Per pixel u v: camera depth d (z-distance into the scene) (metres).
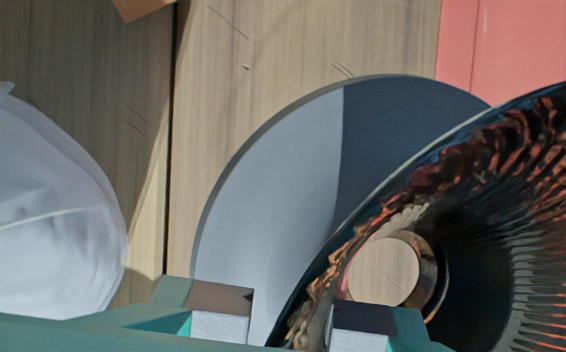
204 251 0.203
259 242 0.205
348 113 0.202
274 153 0.200
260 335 0.214
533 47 0.408
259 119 0.405
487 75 0.407
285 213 0.204
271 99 0.404
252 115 0.404
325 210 0.202
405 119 0.207
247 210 0.202
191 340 0.102
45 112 0.398
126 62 0.399
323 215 0.202
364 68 0.407
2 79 0.396
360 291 0.412
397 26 0.407
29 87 0.397
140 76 0.400
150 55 0.400
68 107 0.398
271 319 0.211
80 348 0.095
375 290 0.412
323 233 0.200
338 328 0.139
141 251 0.404
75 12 0.396
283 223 0.204
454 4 0.359
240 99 0.403
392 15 0.407
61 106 0.398
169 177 0.420
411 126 0.208
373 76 0.204
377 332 0.140
